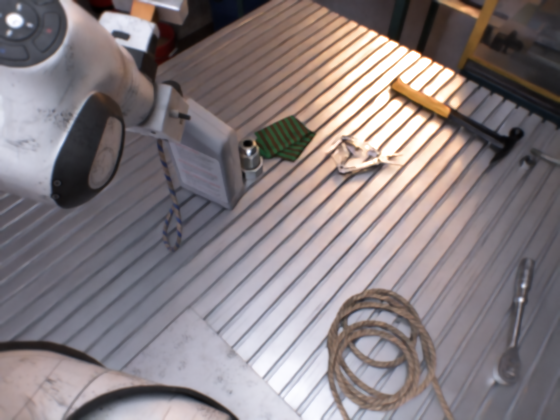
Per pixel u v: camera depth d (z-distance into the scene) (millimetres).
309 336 698
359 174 902
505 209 857
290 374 663
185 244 794
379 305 722
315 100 1052
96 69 333
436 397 647
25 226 809
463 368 673
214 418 297
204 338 684
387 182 893
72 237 797
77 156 332
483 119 1008
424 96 1010
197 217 830
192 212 836
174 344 678
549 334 720
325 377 673
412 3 1918
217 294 737
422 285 769
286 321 724
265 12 1262
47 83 299
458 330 709
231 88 1054
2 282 743
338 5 2223
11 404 256
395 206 855
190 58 1118
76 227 812
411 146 952
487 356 686
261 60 1120
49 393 279
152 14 470
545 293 764
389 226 827
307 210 845
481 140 967
